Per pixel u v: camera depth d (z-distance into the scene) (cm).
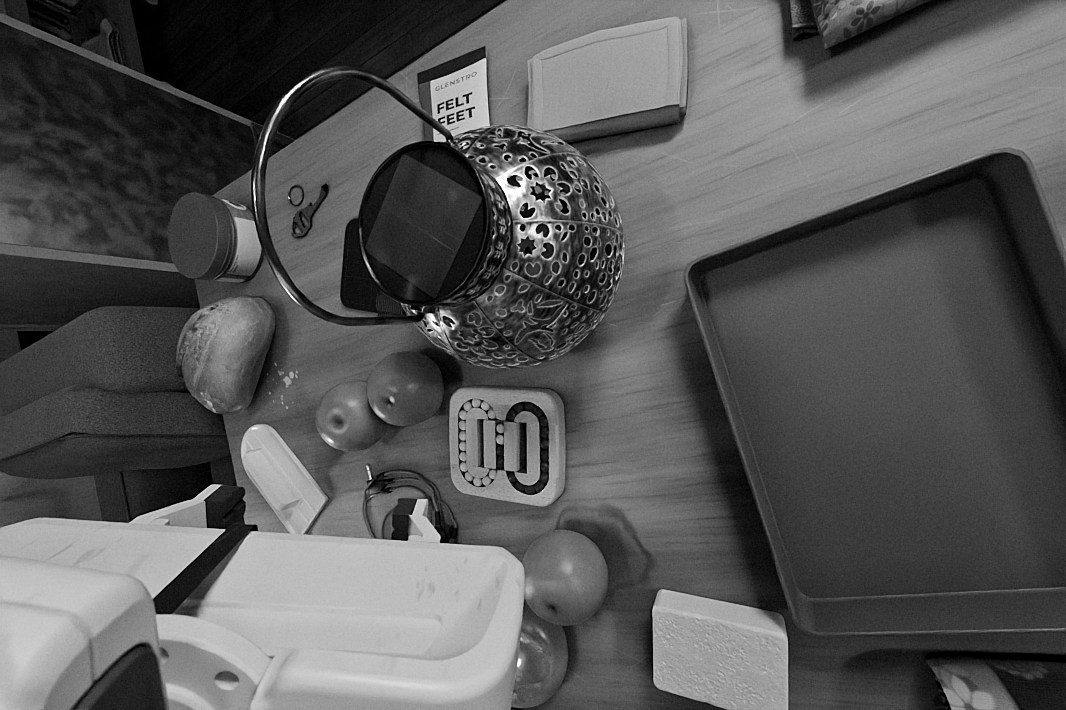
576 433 38.9
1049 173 25.8
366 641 13.9
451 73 41.4
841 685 31.7
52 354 75.6
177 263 52.7
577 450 39.0
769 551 33.1
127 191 93.9
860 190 29.5
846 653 31.4
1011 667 26.5
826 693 32.1
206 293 59.9
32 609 5.8
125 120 97.2
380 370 39.9
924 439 28.6
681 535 35.7
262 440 56.5
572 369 38.7
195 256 51.1
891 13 26.2
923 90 27.9
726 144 32.7
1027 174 23.7
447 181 21.7
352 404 42.4
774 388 32.0
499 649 13.1
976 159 24.5
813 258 30.5
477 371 42.8
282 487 54.3
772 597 33.2
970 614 26.7
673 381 35.2
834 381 30.4
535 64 36.4
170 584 13.7
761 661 31.2
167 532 17.3
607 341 37.3
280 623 14.2
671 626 33.7
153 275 97.0
